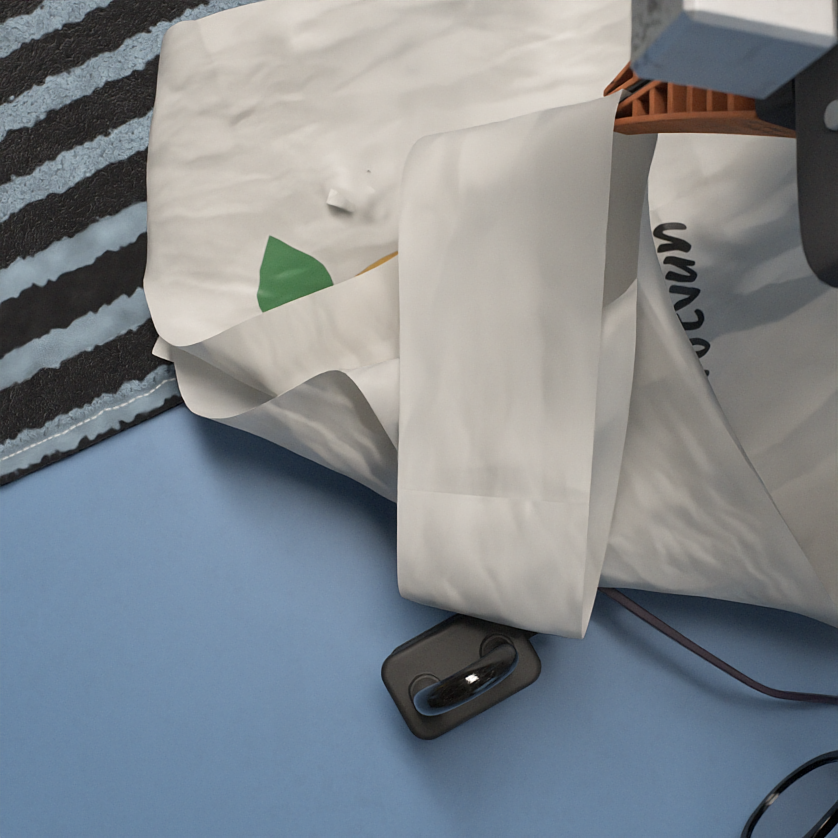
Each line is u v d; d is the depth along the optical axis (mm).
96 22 445
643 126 304
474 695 339
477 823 419
